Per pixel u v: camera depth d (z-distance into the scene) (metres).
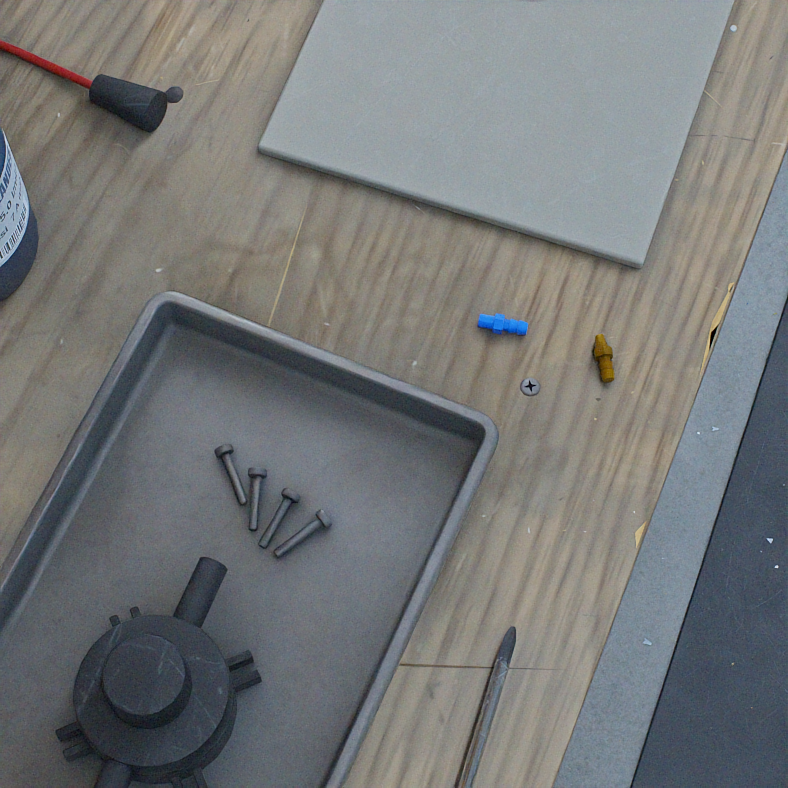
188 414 0.839
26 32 0.928
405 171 0.884
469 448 0.829
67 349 0.857
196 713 0.753
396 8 0.921
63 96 0.912
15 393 0.849
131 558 0.812
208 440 0.833
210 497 0.822
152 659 0.740
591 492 0.825
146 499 0.823
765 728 1.685
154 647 0.742
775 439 1.798
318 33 0.916
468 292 0.865
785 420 1.806
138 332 0.835
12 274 0.855
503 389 0.845
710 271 0.868
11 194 0.820
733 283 0.865
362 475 0.825
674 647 1.723
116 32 0.927
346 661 0.791
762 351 1.842
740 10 0.926
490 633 0.800
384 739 0.782
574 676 0.791
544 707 0.786
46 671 0.792
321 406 0.839
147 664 0.739
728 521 1.765
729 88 0.908
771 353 1.835
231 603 0.803
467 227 0.879
